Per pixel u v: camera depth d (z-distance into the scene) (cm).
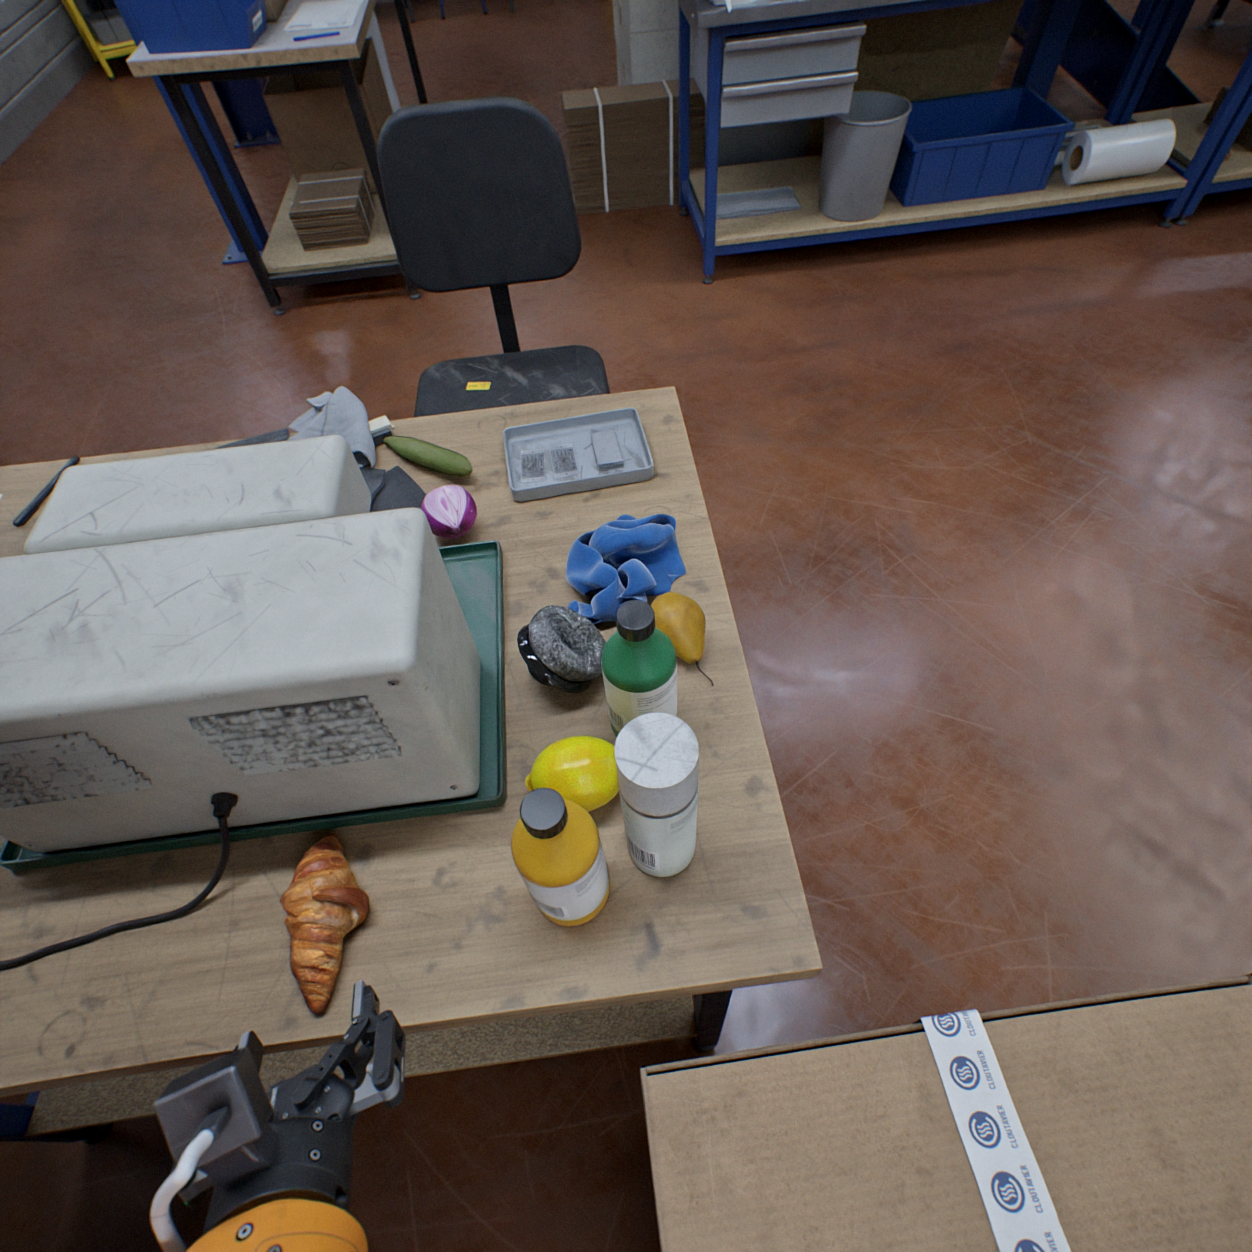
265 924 69.1
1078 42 335.1
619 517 95.6
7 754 58.2
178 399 269.1
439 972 65.6
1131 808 156.9
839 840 156.7
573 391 157.3
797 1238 55.7
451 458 101.6
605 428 109.1
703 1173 58.3
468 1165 126.9
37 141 428.0
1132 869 149.4
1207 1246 54.4
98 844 73.2
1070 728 168.8
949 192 284.9
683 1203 57.3
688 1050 135.1
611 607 85.4
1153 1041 61.8
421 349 279.0
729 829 71.8
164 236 349.3
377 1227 122.9
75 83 483.7
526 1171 125.9
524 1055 118.6
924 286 284.1
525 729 79.9
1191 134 307.1
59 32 476.9
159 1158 130.7
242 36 228.2
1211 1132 58.2
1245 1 398.3
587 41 484.8
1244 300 264.6
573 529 97.5
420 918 68.5
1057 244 296.4
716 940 65.8
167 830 72.4
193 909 70.4
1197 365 244.7
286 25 241.7
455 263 152.6
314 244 294.2
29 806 65.6
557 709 81.2
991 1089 60.3
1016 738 168.2
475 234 148.9
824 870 153.1
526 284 303.2
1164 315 262.6
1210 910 144.0
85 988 66.8
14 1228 126.8
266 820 73.2
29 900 72.0
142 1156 131.1
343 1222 39.5
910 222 283.8
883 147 261.7
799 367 257.7
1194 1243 54.5
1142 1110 59.1
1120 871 149.3
